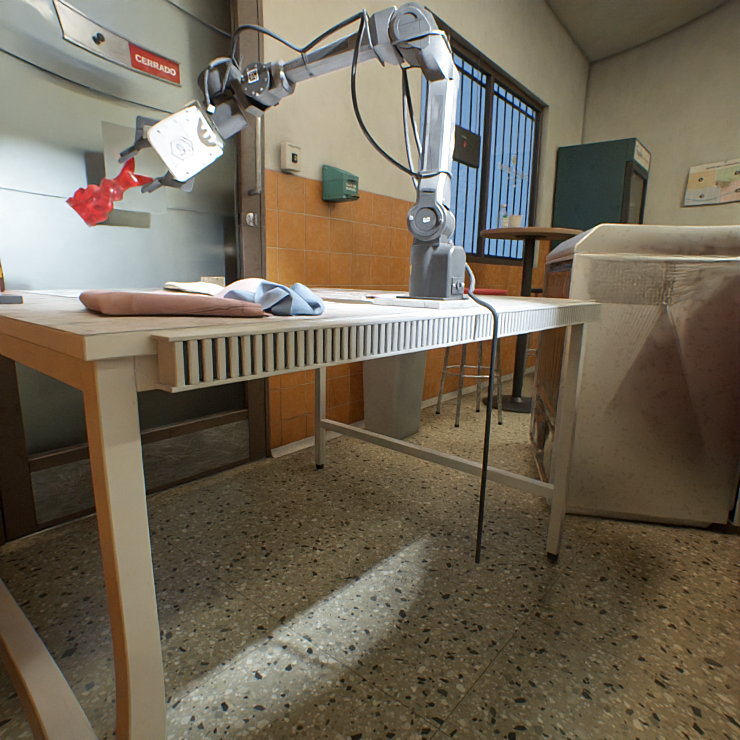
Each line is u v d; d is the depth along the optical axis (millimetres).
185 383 392
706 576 1322
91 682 940
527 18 3321
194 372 388
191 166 869
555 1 3487
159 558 1356
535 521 1618
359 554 1404
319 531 1524
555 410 1681
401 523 1585
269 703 898
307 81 1974
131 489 405
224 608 1160
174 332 395
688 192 4013
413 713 883
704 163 3939
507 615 1157
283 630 1093
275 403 2108
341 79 2113
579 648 1049
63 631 1068
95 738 612
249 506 1678
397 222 2558
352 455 2172
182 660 993
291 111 1940
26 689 686
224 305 500
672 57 4007
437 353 3072
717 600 1228
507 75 3259
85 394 389
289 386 2155
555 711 894
